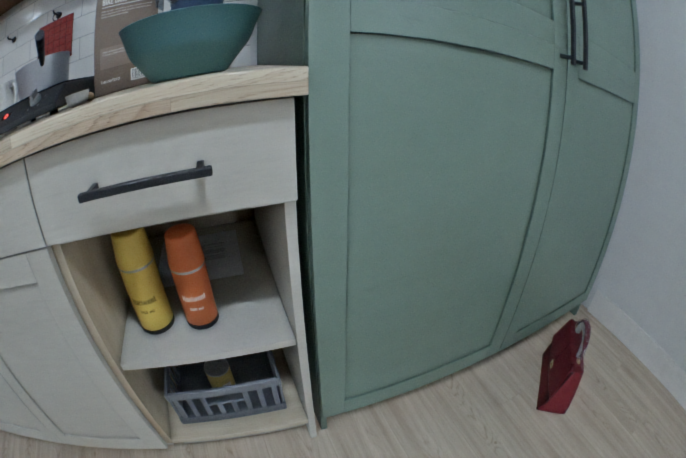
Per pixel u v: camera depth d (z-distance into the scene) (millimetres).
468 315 825
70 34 567
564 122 645
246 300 748
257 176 450
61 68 446
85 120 303
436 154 569
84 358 460
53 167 320
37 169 307
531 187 702
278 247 646
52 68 417
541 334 1171
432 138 551
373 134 512
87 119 304
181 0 536
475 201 651
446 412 912
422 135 542
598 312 1187
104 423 555
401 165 554
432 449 797
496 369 1047
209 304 643
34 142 275
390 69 471
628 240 1016
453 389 991
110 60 534
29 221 328
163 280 793
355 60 448
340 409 811
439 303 753
